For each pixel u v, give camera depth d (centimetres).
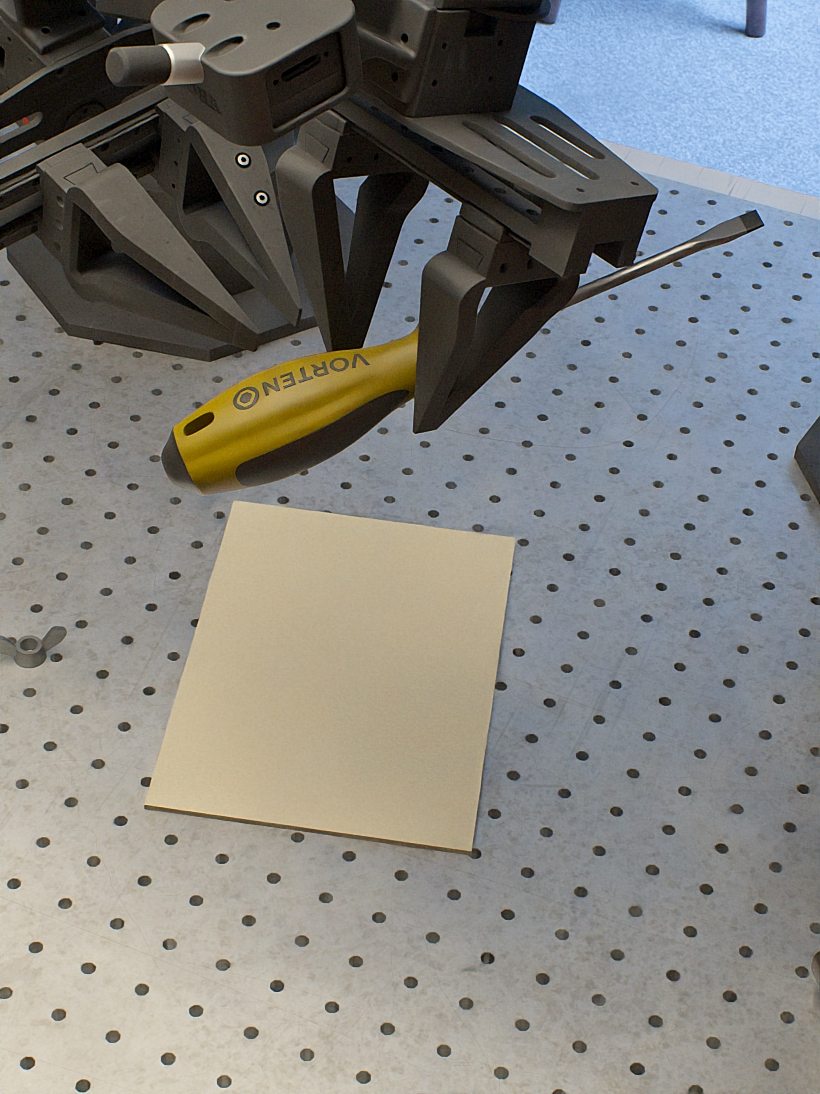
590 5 312.5
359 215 70.9
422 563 105.4
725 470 112.7
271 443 68.9
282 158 68.1
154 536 106.2
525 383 117.2
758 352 120.6
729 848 93.4
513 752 96.9
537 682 100.3
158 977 86.6
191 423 69.9
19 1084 82.5
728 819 94.7
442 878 91.3
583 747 97.4
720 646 102.8
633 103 292.4
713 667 101.7
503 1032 85.6
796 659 102.4
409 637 101.5
